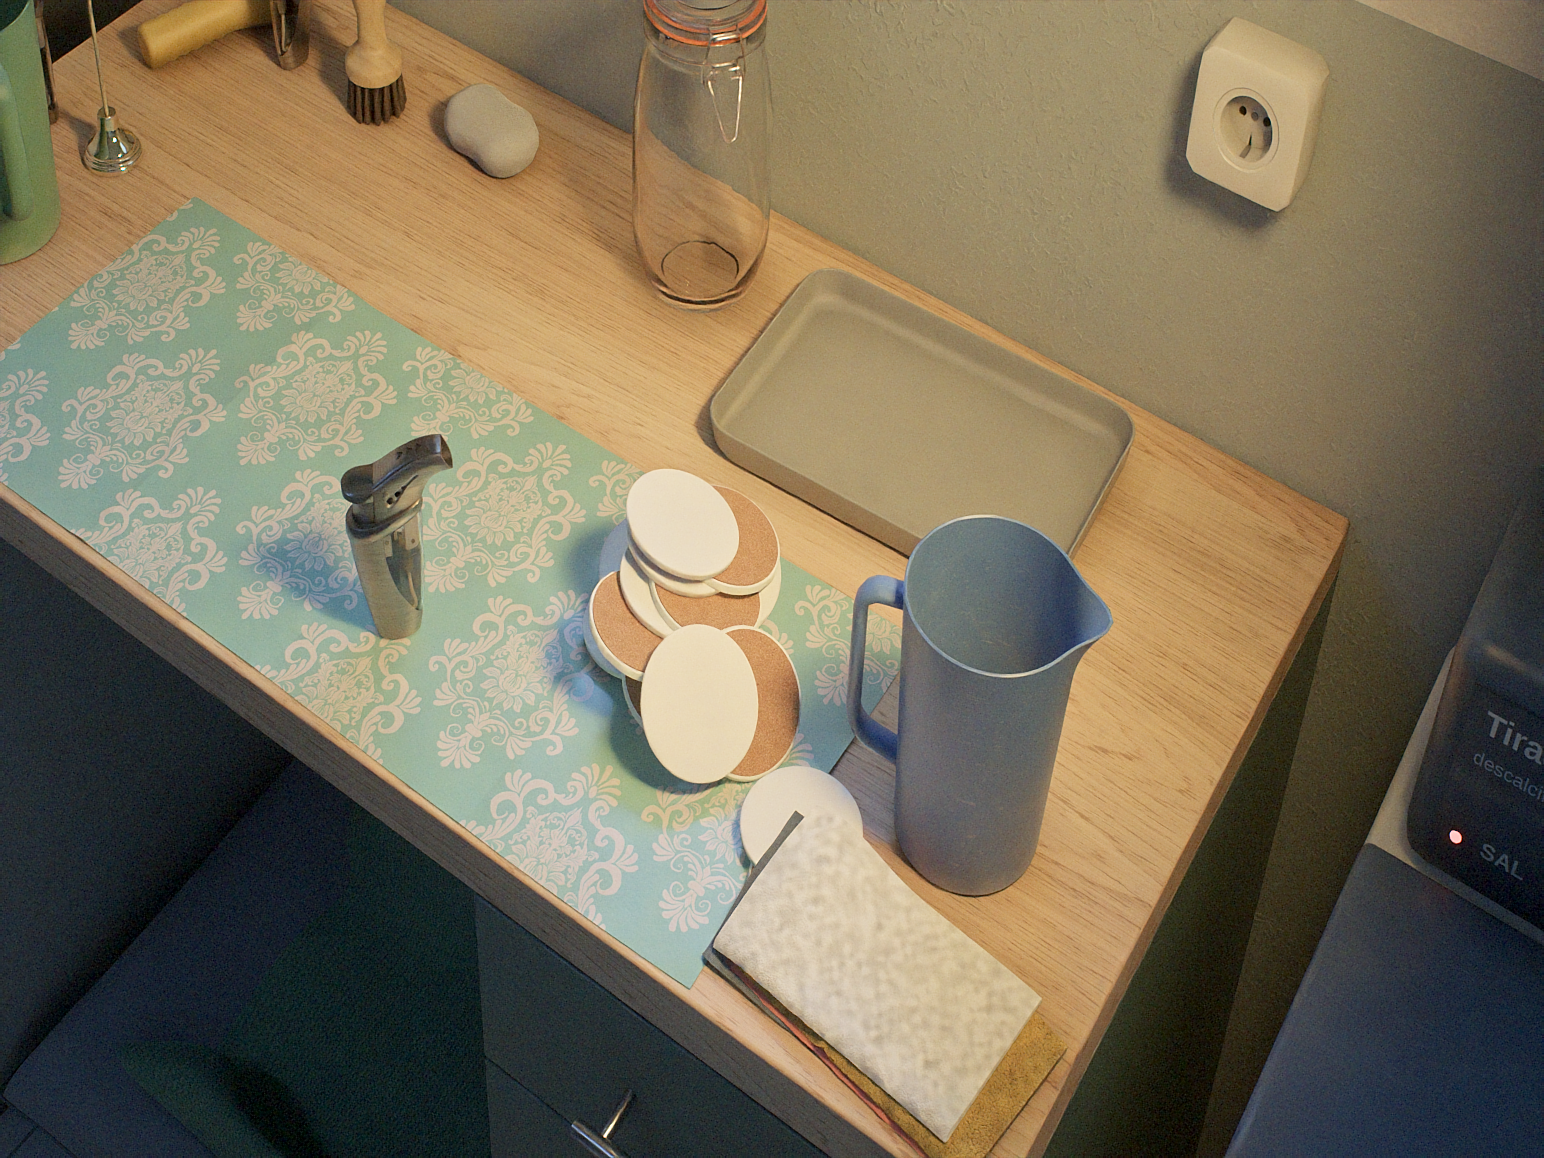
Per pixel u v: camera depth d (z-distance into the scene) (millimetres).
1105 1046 1314
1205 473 1567
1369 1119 1189
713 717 1338
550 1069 1385
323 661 1402
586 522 1499
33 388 1561
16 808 2082
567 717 1380
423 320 1636
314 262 1675
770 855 1297
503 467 1532
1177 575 1496
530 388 1591
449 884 2253
